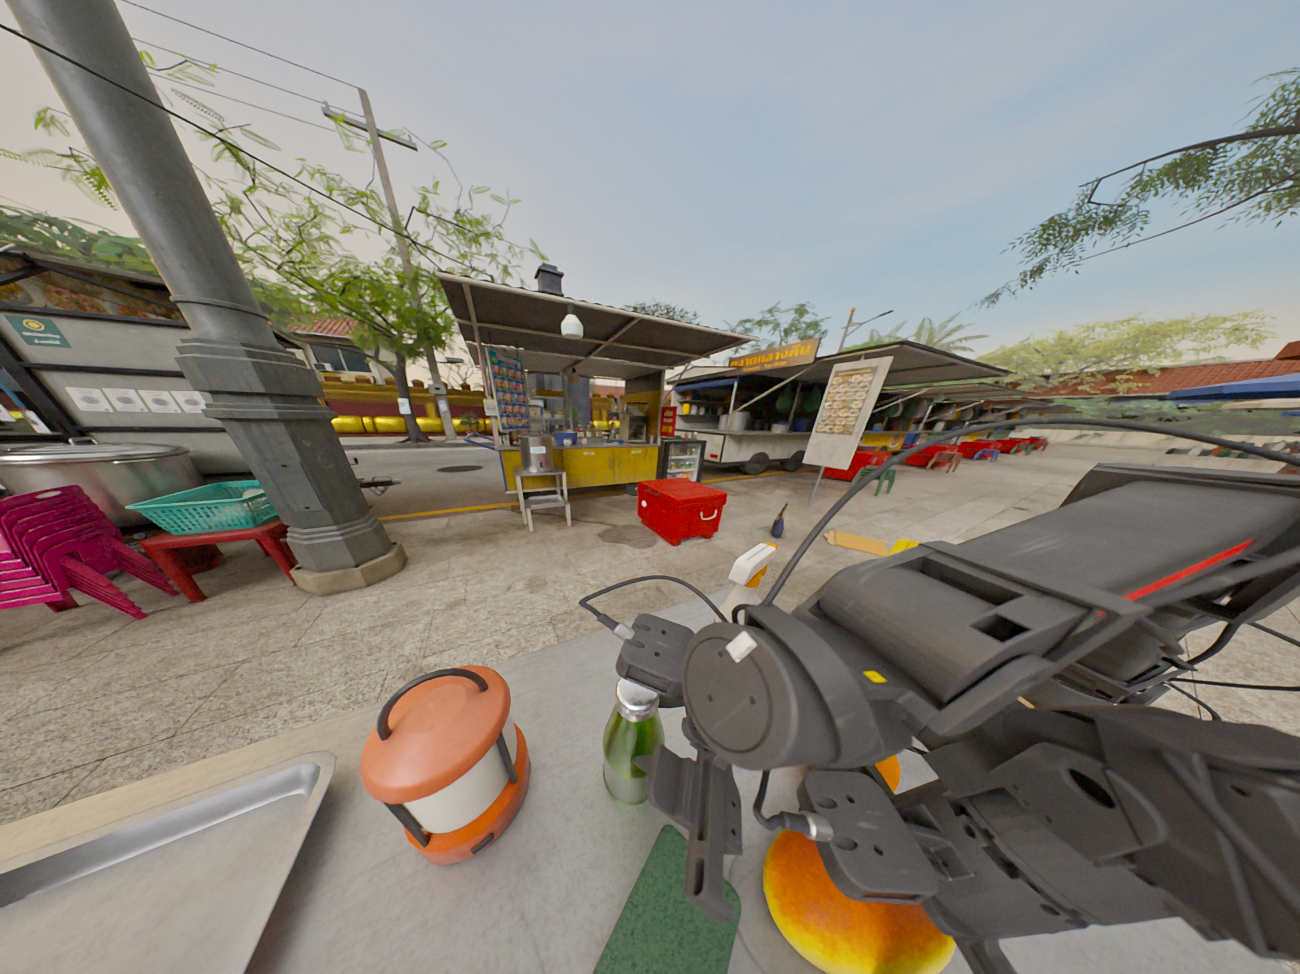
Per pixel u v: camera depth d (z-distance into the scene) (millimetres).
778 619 134
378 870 212
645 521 2332
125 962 174
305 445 1217
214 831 229
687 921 180
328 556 1381
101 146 795
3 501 947
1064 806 118
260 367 1055
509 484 2553
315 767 258
